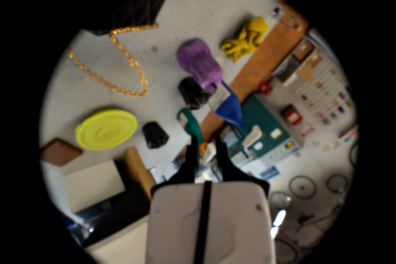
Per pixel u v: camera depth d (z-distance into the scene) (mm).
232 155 4617
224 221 101
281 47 2394
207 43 364
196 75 331
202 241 90
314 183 3139
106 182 512
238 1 294
